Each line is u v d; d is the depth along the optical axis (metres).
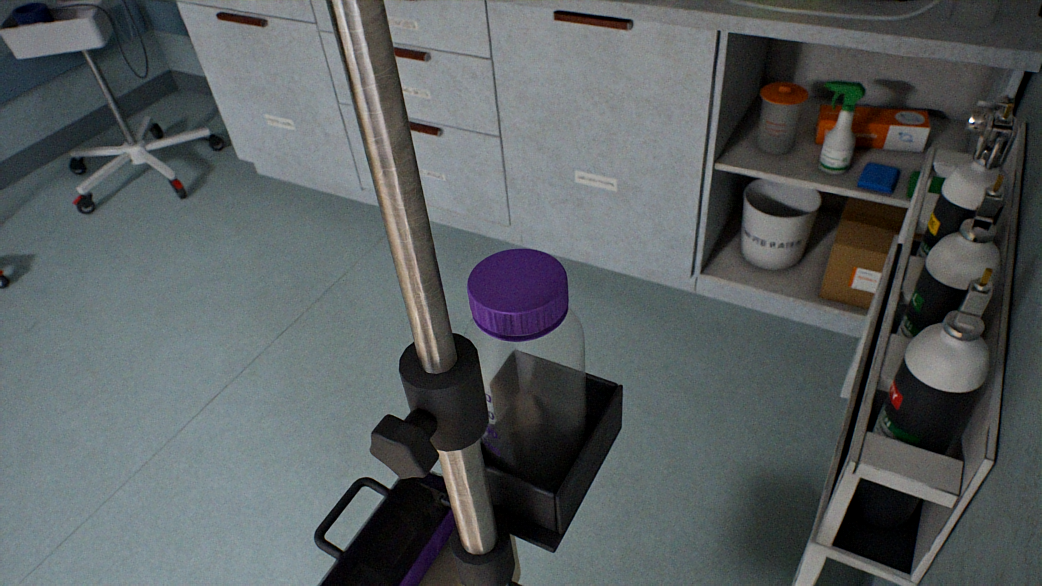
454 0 1.922
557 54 1.881
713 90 1.766
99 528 1.792
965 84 1.916
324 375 2.116
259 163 2.807
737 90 1.910
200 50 2.540
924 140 1.853
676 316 2.195
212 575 1.680
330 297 2.367
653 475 1.795
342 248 2.554
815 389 1.956
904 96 2.007
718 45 1.690
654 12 1.658
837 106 1.936
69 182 3.006
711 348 2.091
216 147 3.090
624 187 2.055
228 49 2.467
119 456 1.951
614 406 0.517
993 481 0.820
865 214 1.981
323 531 0.554
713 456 1.824
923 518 1.075
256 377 2.129
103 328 2.331
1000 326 0.976
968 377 0.860
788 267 2.137
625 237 2.173
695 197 1.964
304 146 2.611
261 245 2.599
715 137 1.842
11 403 2.119
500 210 2.349
